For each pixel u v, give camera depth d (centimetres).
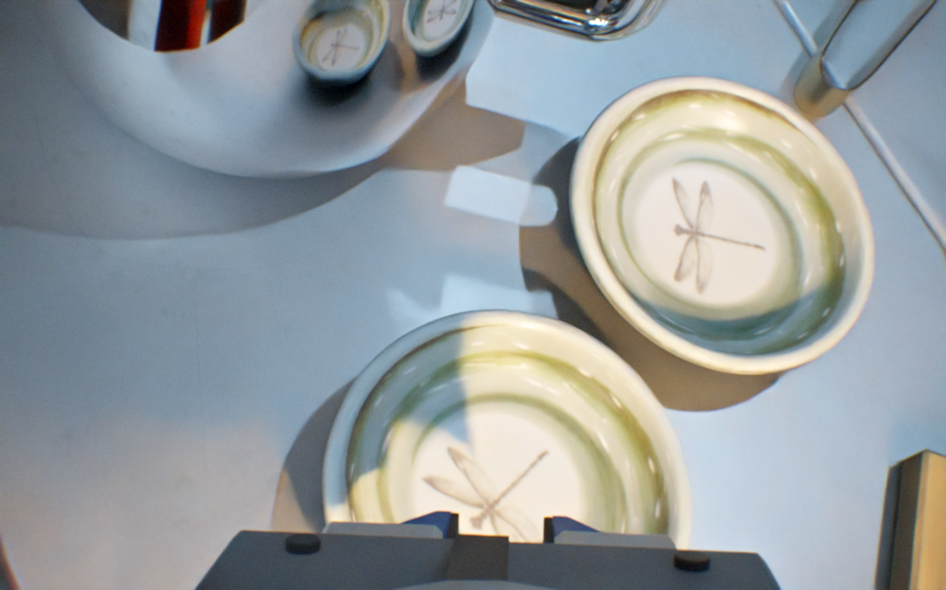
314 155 30.9
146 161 32.8
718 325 34.5
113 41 27.7
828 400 35.6
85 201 31.9
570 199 33.4
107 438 29.7
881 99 40.9
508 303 34.1
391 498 30.0
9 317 30.2
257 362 31.4
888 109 40.8
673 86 35.8
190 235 32.3
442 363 31.2
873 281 37.8
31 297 30.5
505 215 35.2
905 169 39.9
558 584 18.6
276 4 25.8
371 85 28.7
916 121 40.9
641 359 34.5
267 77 27.5
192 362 31.0
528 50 37.8
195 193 32.9
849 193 36.0
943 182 40.2
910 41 42.3
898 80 41.4
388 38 27.6
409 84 29.6
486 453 31.2
